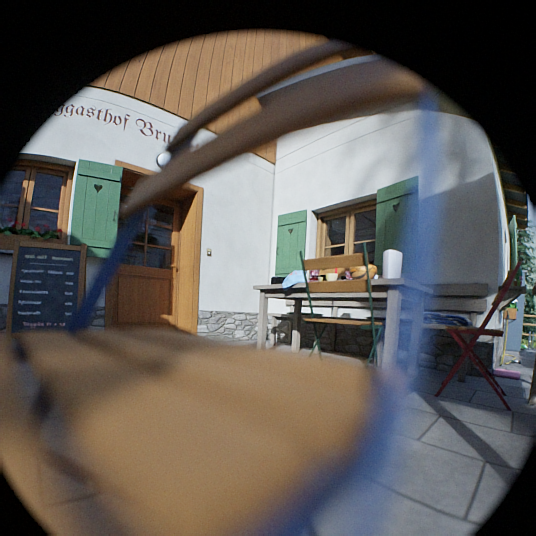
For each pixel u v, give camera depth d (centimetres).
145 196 31.1
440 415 126.2
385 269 172.2
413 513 59.1
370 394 12.8
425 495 65.8
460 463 80.9
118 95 247.0
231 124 24.2
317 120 15.9
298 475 6.9
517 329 422.4
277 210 410.2
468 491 65.2
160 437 7.5
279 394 12.2
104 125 244.7
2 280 203.9
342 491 9.2
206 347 25.1
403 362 8.0
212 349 24.2
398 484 71.6
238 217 375.2
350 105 14.2
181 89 293.1
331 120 15.6
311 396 12.1
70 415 8.7
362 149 297.9
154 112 278.1
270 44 377.8
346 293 196.5
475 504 58.8
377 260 280.0
